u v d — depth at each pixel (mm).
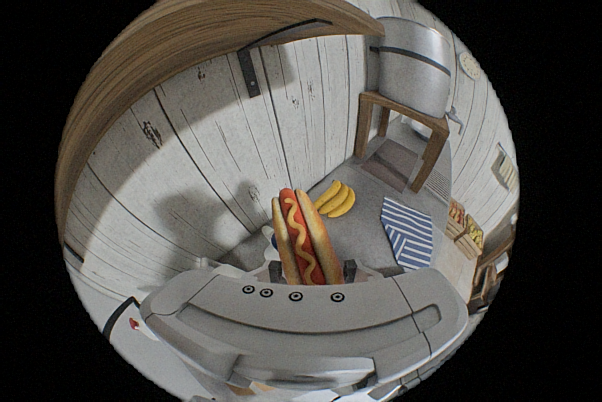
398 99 343
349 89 409
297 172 487
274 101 286
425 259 310
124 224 177
